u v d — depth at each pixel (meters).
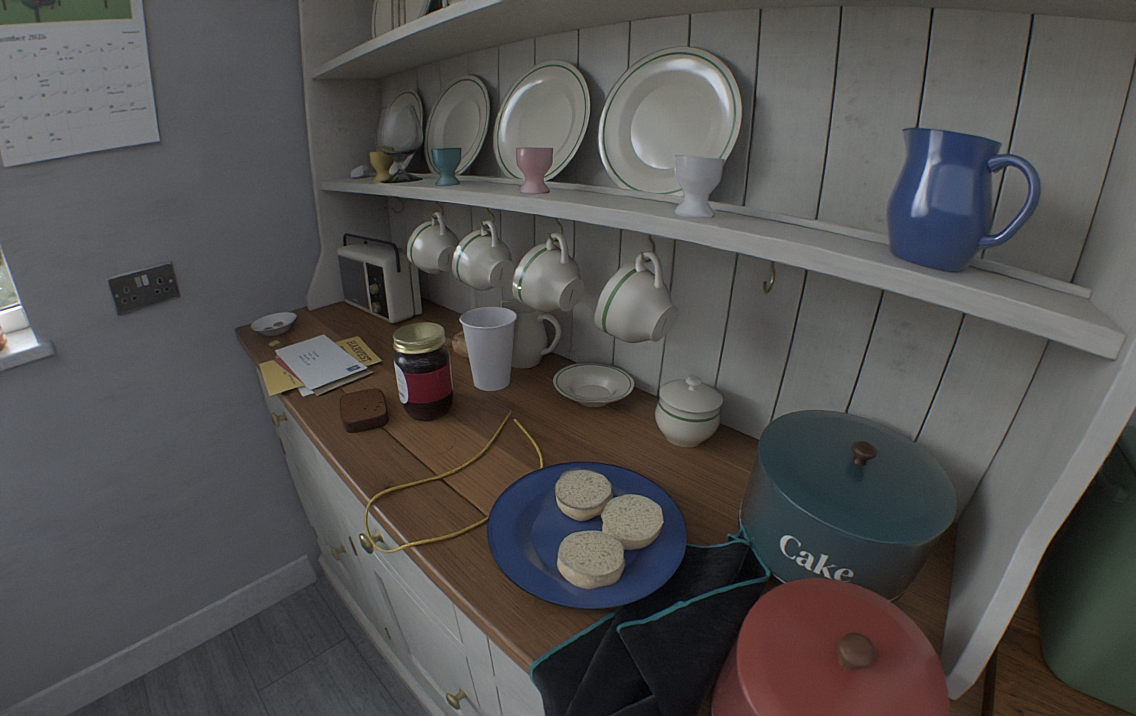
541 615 0.382
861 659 0.225
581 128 0.616
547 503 0.504
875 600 0.284
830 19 0.384
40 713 0.722
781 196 0.496
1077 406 0.242
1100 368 0.221
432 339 0.605
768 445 0.442
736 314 0.589
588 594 0.384
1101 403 0.208
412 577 0.586
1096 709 0.222
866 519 0.339
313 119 0.915
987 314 0.259
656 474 0.561
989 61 0.300
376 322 0.999
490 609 0.386
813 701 0.222
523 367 0.806
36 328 0.646
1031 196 0.236
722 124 0.485
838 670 0.237
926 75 0.345
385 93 0.990
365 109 0.996
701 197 0.432
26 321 0.726
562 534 0.464
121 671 0.888
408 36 0.603
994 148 0.250
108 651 0.866
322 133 0.943
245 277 0.964
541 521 0.481
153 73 0.671
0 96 0.485
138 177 0.721
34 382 0.662
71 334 0.702
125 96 0.644
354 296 1.043
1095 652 0.225
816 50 0.407
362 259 0.963
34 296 0.630
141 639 0.937
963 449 0.425
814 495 0.370
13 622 0.676
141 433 0.863
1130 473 0.237
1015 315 0.245
